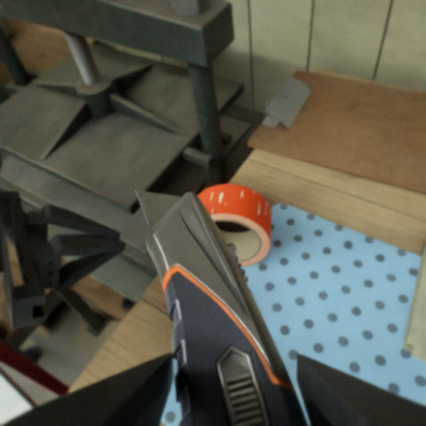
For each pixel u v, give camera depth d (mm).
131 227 686
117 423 87
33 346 1432
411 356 416
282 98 678
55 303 1370
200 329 127
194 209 152
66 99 769
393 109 659
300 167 608
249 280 494
